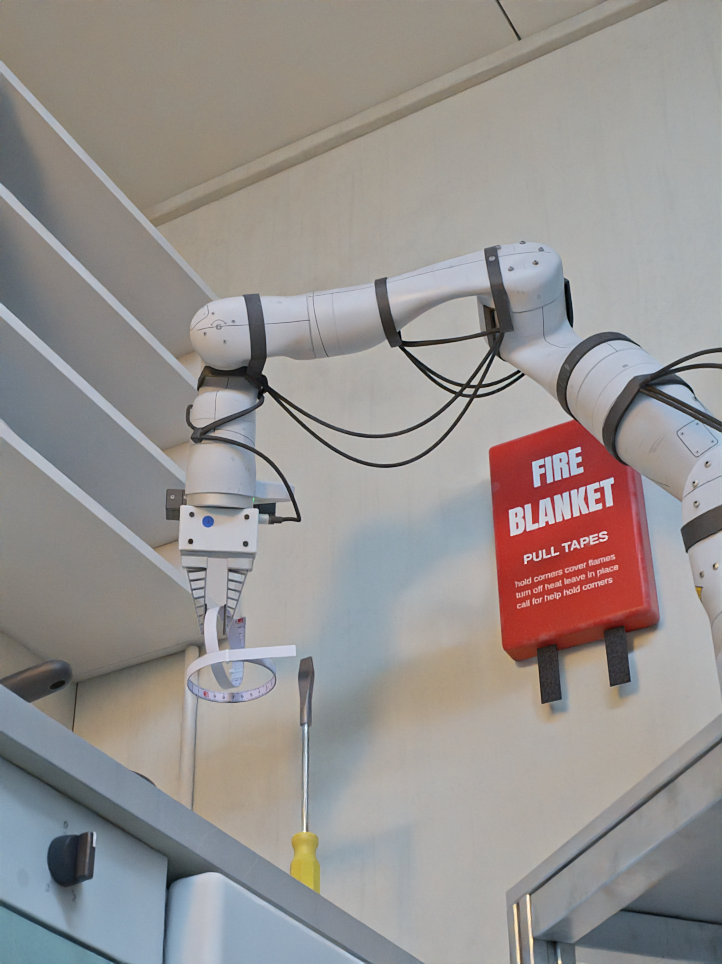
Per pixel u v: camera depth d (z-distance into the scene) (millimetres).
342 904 1838
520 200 2238
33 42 2389
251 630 2116
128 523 2205
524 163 2270
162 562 1996
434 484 2070
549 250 1664
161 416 2278
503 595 1877
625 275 2070
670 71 2205
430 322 2216
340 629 2037
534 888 1293
